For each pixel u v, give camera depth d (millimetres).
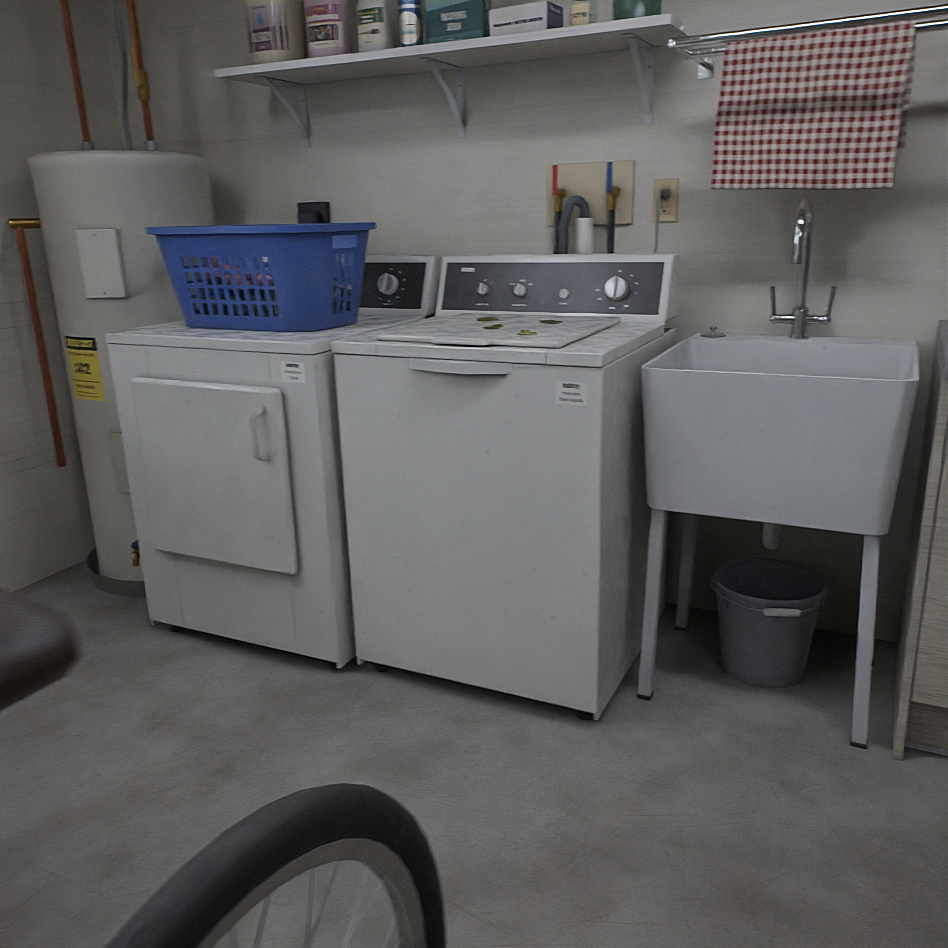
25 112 2829
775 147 2051
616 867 1649
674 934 1497
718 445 1914
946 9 1713
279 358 2124
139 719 2181
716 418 1896
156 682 2352
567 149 2481
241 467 2233
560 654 2052
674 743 2021
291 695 2267
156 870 1677
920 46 2060
